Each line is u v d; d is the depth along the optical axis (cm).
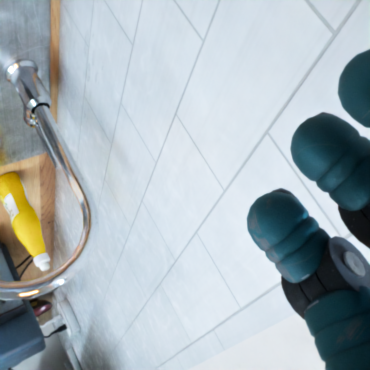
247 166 39.0
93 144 74.3
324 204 32.4
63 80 76.8
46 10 65.0
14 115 81.4
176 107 46.3
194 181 48.3
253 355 51.7
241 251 44.7
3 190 94.9
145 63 48.9
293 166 33.9
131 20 48.4
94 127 71.0
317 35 28.0
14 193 94.3
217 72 38.2
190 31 39.6
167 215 57.6
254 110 35.7
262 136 35.9
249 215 9.9
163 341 77.3
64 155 66.0
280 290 41.0
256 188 38.9
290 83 31.3
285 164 34.6
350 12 25.5
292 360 44.8
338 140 8.6
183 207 52.8
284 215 9.4
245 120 37.1
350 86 7.4
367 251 30.4
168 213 57.1
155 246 65.2
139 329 88.4
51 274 57.2
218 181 44.0
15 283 55.6
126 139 61.0
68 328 155.2
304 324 40.9
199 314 59.4
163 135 51.0
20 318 113.8
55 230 133.6
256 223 9.6
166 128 49.8
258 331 47.1
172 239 58.8
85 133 76.1
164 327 74.2
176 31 41.5
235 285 48.1
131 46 50.5
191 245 54.4
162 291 69.1
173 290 64.8
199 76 40.7
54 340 235.7
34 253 91.9
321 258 9.2
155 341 81.6
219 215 46.1
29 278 162.1
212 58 38.1
